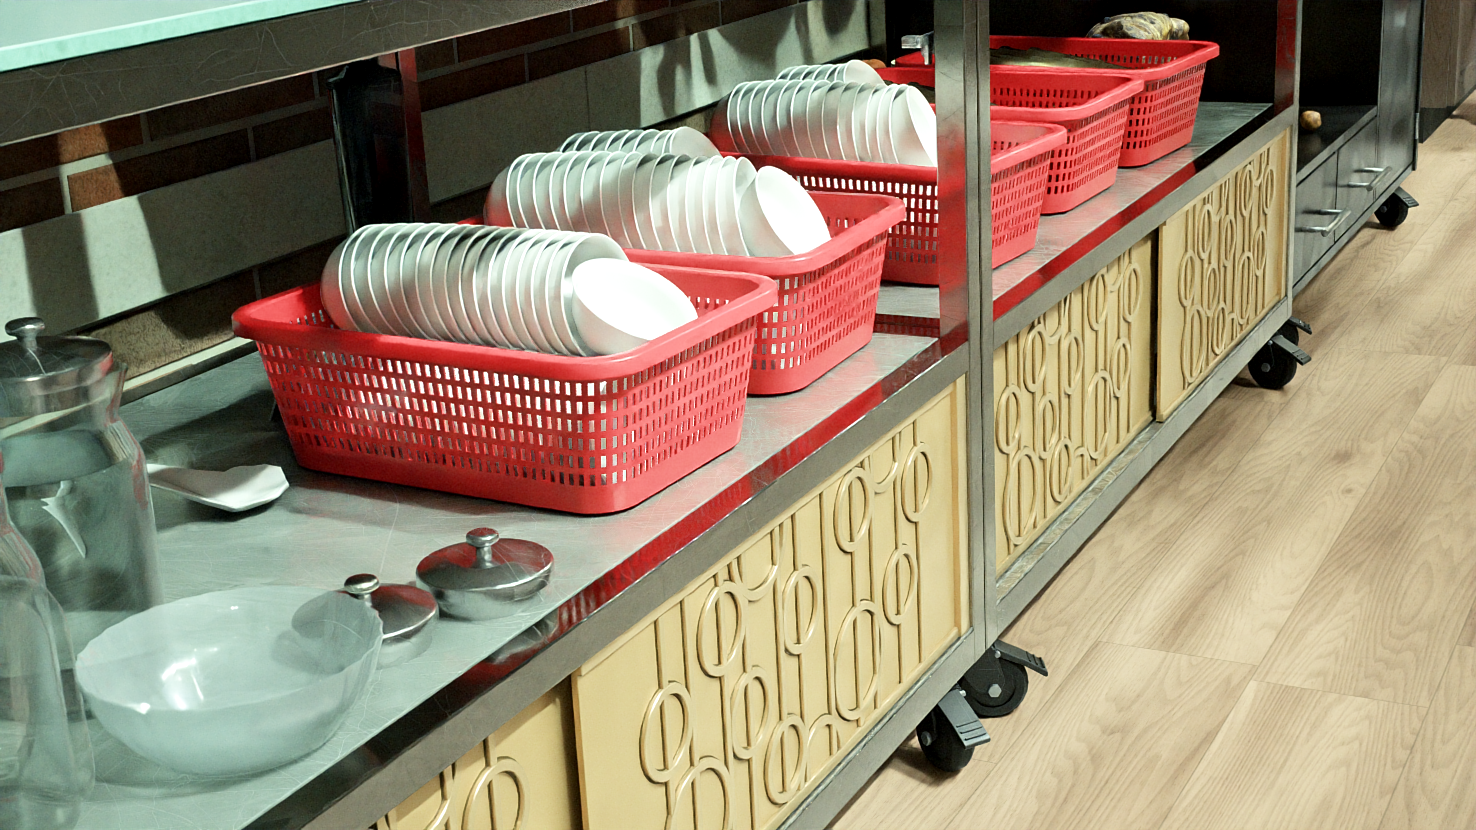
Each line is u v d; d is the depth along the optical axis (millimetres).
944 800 1954
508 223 1867
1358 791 1934
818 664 1697
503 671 1259
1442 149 4778
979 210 1902
